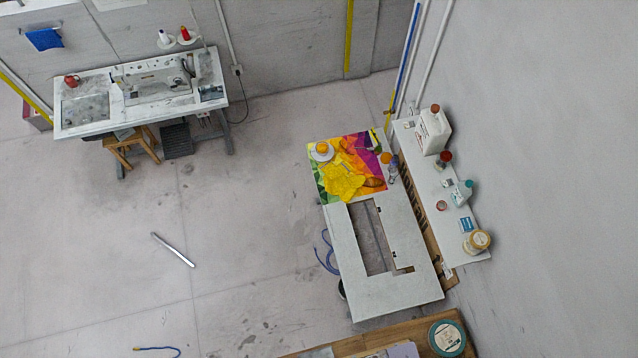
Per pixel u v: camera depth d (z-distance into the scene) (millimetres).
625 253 1087
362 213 3472
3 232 3397
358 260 2537
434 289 2467
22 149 3713
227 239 3377
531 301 1601
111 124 2930
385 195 2713
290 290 3212
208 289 3214
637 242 1040
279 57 3550
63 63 3035
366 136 2894
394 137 2854
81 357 3013
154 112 2972
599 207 1139
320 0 3125
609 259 1148
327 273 3266
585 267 1252
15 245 3353
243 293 3202
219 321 3117
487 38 1476
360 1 3207
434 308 2874
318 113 3876
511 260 1678
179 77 2916
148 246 3352
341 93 3969
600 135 1076
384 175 2772
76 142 3743
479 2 1473
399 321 3120
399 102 2532
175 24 2984
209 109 3018
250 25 3165
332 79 4000
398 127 2117
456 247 1861
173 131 3646
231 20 3079
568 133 1189
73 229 3409
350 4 3203
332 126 3818
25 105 3635
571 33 1091
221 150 3713
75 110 2974
